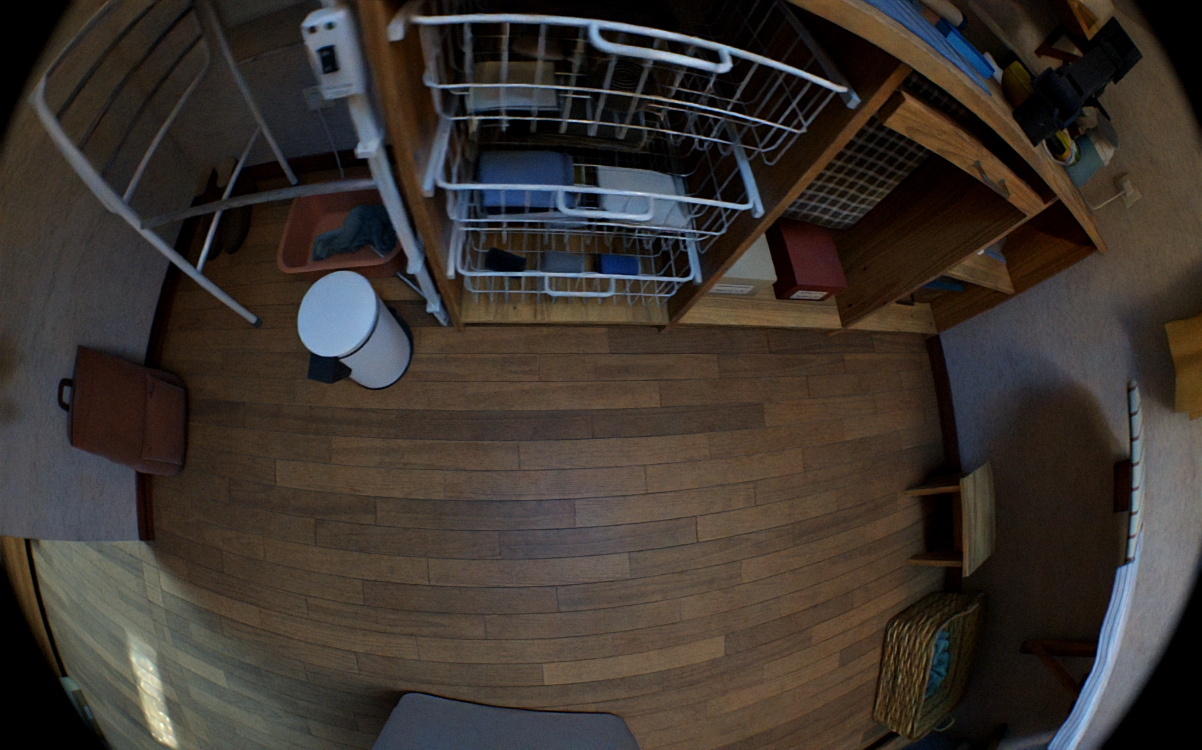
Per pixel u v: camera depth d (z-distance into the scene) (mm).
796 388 1088
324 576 712
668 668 798
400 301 949
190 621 525
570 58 462
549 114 699
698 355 1057
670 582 871
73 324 338
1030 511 714
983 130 467
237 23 374
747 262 944
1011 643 590
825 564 948
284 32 526
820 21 358
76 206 287
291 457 778
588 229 1013
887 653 851
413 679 677
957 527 880
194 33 374
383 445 843
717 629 849
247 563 659
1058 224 621
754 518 955
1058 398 672
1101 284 493
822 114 405
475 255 936
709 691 788
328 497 775
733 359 1074
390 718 513
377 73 279
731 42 587
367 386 856
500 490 869
